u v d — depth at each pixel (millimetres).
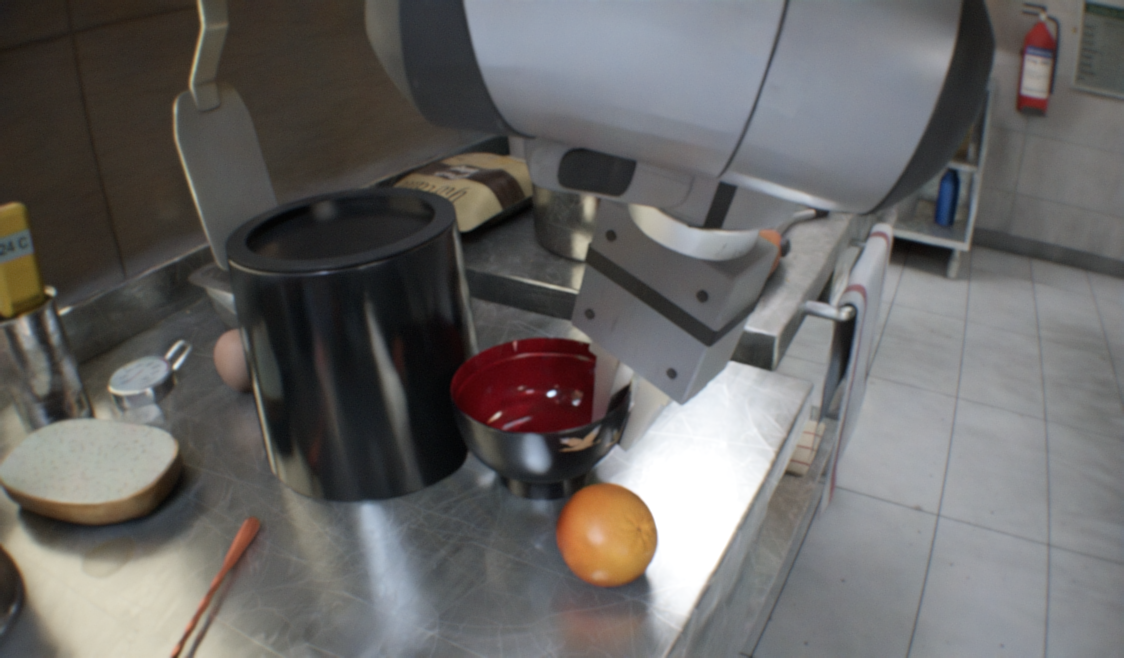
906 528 1605
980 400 2062
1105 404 1994
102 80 603
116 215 659
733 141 180
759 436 517
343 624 372
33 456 453
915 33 154
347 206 520
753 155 183
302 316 404
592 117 184
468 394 480
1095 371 2173
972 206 2668
